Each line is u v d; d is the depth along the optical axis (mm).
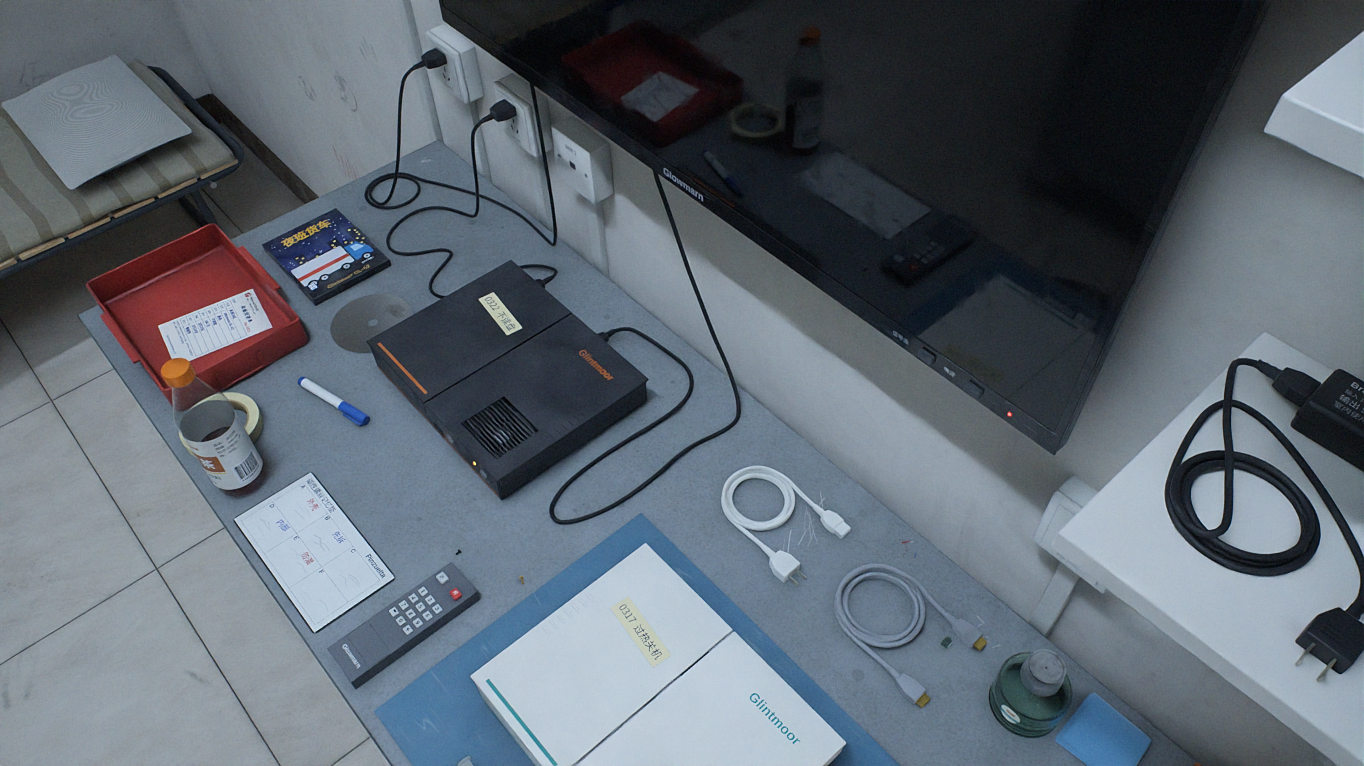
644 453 1314
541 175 1535
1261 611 601
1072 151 690
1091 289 741
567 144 1361
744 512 1254
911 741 1067
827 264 971
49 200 2344
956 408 1078
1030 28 665
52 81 2514
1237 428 689
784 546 1222
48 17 2591
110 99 2433
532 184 1602
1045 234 746
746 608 1169
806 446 1318
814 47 828
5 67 2591
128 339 1451
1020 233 764
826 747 1006
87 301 2576
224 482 1247
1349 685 571
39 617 2005
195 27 2728
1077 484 982
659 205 1332
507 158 1623
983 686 1105
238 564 2076
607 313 1478
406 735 1076
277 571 1207
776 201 980
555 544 1228
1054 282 764
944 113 759
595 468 1300
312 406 1373
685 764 997
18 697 1898
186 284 1524
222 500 1276
